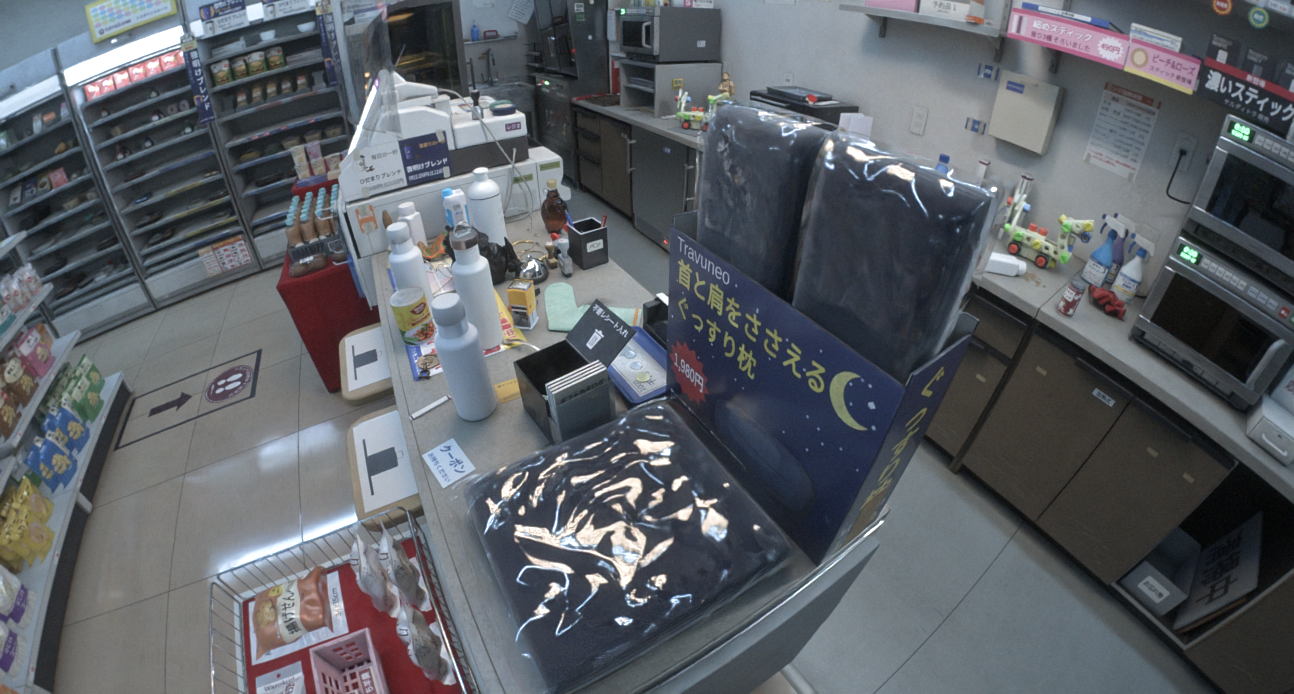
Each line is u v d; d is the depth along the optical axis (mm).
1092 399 1094
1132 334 1065
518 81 4138
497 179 1396
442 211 1351
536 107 4388
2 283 1077
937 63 1692
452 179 1322
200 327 2324
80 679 725
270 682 547
